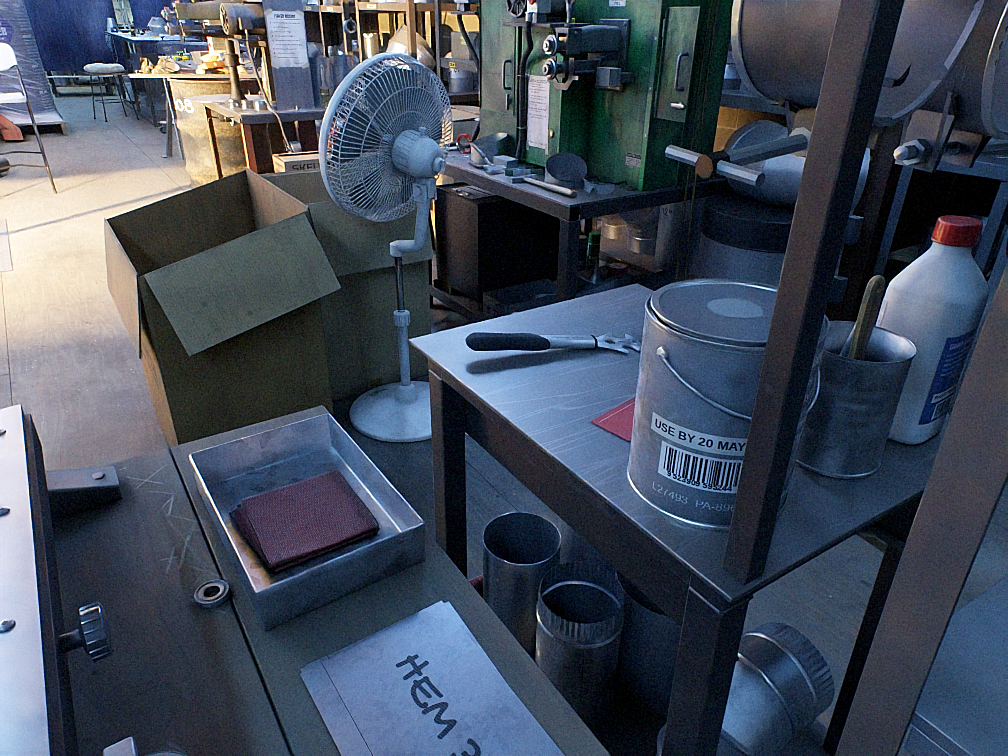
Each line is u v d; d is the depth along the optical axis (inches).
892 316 29.63
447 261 131.54
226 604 26.59
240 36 147.87
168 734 21.96
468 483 86.78
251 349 79.52
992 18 21.02
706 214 98.12
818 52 18.18
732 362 22.68
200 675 23.83
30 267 155.67
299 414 38.89
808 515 26.59
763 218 91.93
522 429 31.78
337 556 28.82
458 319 132.61
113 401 104.15
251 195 95.90
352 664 24.11
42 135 303.55
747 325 23.67
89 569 28.24
